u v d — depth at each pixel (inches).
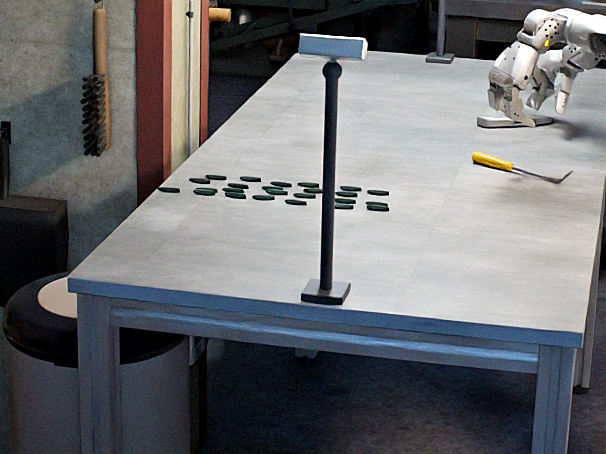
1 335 122.44
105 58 114.66
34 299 96.69
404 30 273.05
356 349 86.01
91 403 90.13
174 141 119.10
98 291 87.74
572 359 83.78
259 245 94.20
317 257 92.60
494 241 96.31
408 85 132.85
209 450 133.00
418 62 140.98
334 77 83.36
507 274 90.94
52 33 115.54
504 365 84.60
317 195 103.76
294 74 135.16
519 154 114.42
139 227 96.42
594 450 135.32
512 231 98.19
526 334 83.51
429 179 107.95
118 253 91.91
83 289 87.89
